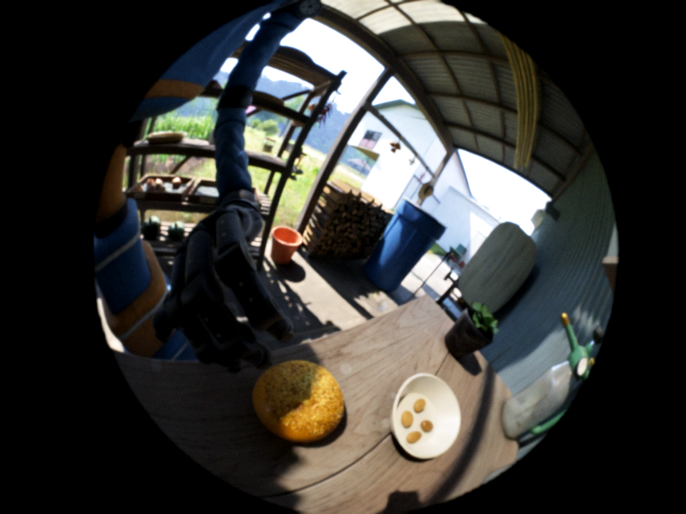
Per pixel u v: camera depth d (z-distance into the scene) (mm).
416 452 58
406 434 88
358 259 2187
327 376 105
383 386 142
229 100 160
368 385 137
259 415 59
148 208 329
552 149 445
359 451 66
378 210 1746
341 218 1537
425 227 1456
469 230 7014
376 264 1817
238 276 60
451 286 1295
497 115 779
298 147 757
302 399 76
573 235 315
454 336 237
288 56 322
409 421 98
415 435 82
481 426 93
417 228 1497
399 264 1681
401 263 1672
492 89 506
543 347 245
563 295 280
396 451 70
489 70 316
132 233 77
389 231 1749
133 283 86
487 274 994
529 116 338
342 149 1239
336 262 1854
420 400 126
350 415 100
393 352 193
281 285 1174
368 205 1607
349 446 70
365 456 62
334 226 1570
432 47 406
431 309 343
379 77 861
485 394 161
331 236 1610
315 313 1135
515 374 304
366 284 1795
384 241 1777
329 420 72
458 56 377
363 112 1063
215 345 53
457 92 849
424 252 1673
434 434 87
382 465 53
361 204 1541
